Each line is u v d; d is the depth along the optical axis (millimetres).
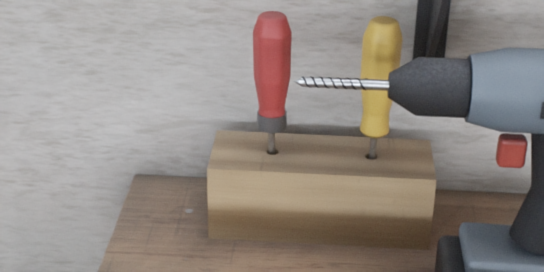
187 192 939
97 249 1014
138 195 934
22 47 915
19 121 951
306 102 921
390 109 919
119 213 992
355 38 889
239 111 931
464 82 687
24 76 929
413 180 831
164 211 910
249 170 838
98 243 1010
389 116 922
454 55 890
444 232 887
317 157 860
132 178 972
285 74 826
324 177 836
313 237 864
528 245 745
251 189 846
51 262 1025
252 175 840
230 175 841
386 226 854
